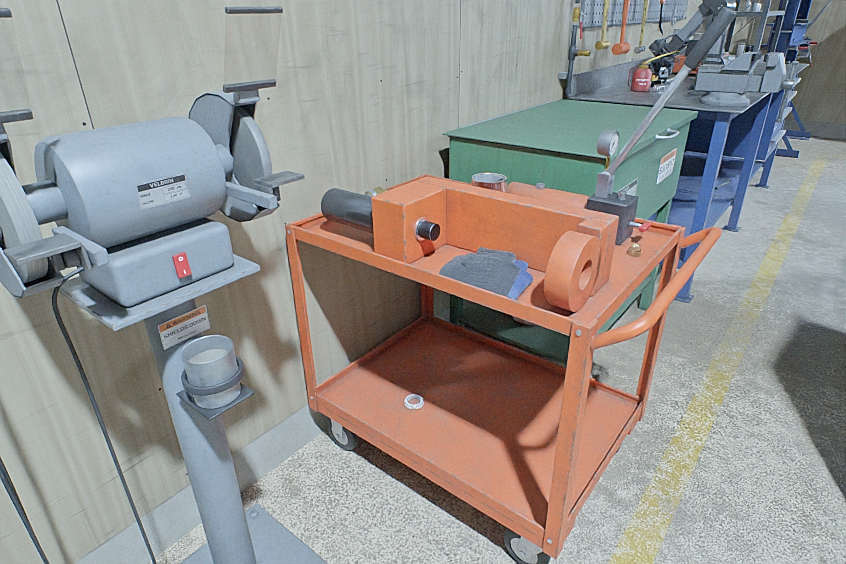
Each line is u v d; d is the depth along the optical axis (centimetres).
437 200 125.3
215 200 88.9
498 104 211.7
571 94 254.8
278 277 146.5
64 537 118.1
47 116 94.7
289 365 158.9
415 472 163.6
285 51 129.2
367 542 142.3
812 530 143.6
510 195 120.5
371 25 148.5
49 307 103.2
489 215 122.0
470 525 146.5
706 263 293.8
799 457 166.8
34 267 70.4
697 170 392.5
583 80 261.2
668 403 190.5
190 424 102.4
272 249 142.2
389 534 144.4
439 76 178.0
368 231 130.2
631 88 268.2
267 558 136.4
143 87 106.0
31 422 106.3
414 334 197.0
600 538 142.4
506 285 106.7
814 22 543.0
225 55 117.5
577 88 258.3
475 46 189.3
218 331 135.7
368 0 145.2
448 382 171.3
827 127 566.6
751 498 153.2
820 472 161.4
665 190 209.5
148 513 133.9
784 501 152.1
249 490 158.4
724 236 327.9
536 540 121.9
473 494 130.5
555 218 111.7
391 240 122.1
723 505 151.2
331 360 173.4
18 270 73.1
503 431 151.0
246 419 151.2
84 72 97.3
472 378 173.0
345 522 148.0
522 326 205.6
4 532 107.8
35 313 101.6
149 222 81.5
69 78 95.7
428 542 142.0
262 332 147.2
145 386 123.8
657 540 141.5
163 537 139.5
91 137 76.3
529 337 198.6
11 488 92.1
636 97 249.4
